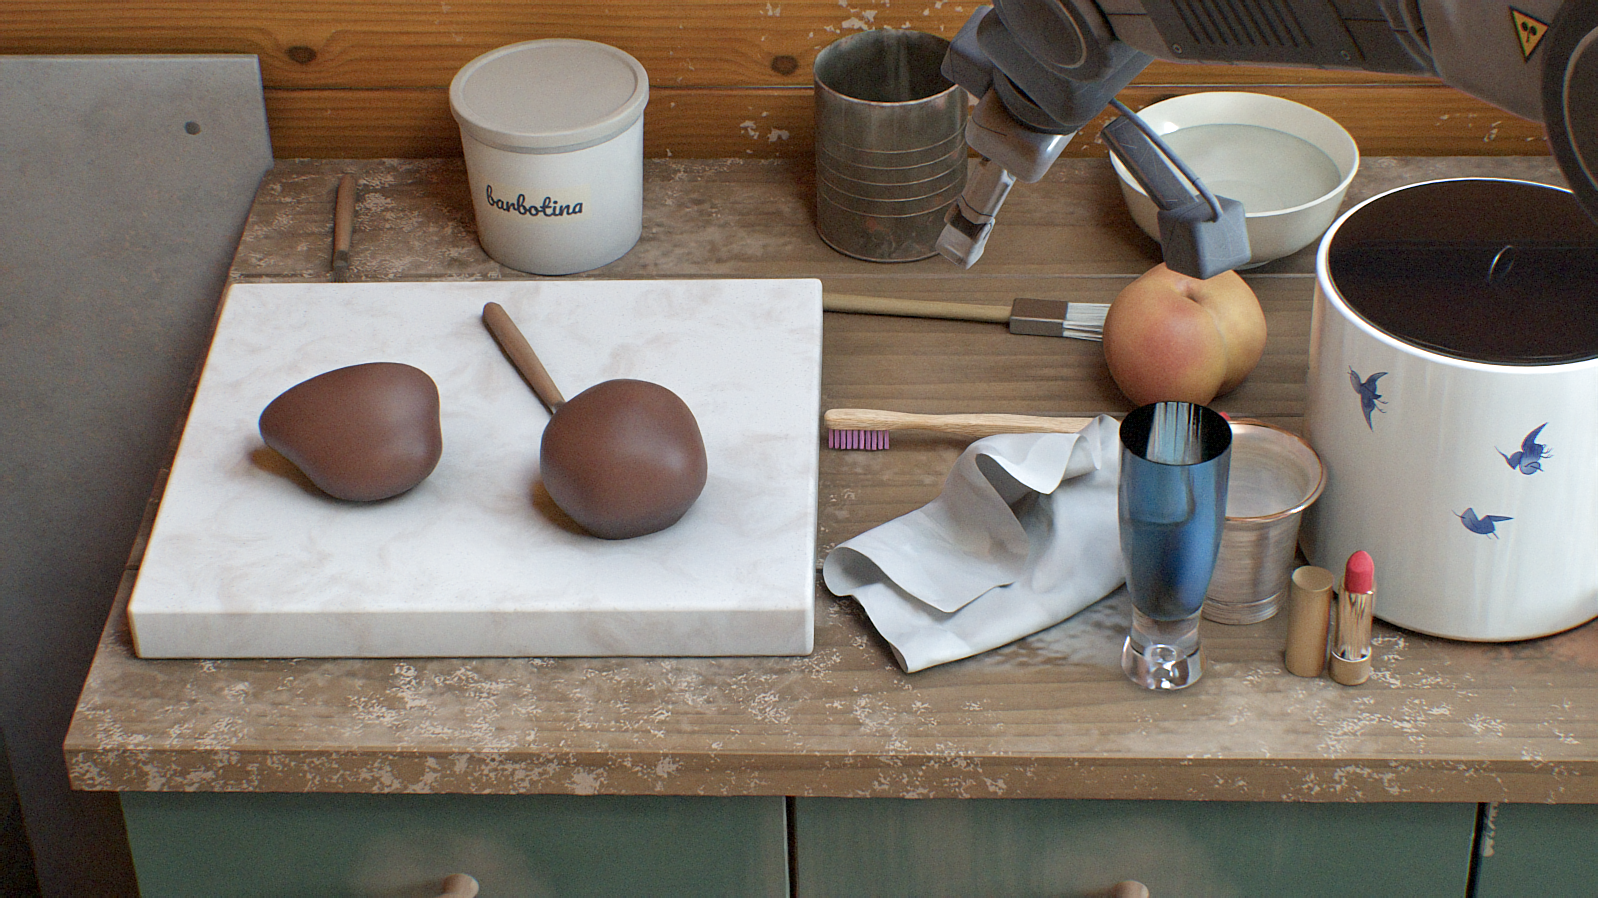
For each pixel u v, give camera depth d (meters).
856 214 1.830
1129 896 1.546
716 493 1.604
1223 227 1.096
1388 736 1.489
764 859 1.554
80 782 1.522
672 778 1.505
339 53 1.924
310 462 1.592
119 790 1.545
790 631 1.537
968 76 1.141
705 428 1.651
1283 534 1.527
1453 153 1.933
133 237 1.986
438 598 1.539
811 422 1.653
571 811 1.540
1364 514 1.523
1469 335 1.458
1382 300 1.484
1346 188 1.790
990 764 1.490
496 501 1.603
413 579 1.552
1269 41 0.944
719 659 1.549
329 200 1.920
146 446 2.084
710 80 1.925
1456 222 1.539
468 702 1.527
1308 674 1.524
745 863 1.556
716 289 1.762
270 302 1.763
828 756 1.492
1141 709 1.510
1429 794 1.490
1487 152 1.932
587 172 1.801
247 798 1.544
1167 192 1.105
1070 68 1.045
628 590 1.540
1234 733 1.494
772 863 1.555
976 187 1.176
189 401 1.746
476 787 1.512
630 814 1.540
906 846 1.545
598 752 1.497
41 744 2.247
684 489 1.555
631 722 1.512
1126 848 1.539
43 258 1.999
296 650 1.552
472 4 1.900
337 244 1.862
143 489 2.106
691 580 1.545
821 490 1.662
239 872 1.575
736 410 1.664
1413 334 1.460
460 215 1.901
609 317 1.741
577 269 1.841
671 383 1.686
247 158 1.948
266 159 1.948
